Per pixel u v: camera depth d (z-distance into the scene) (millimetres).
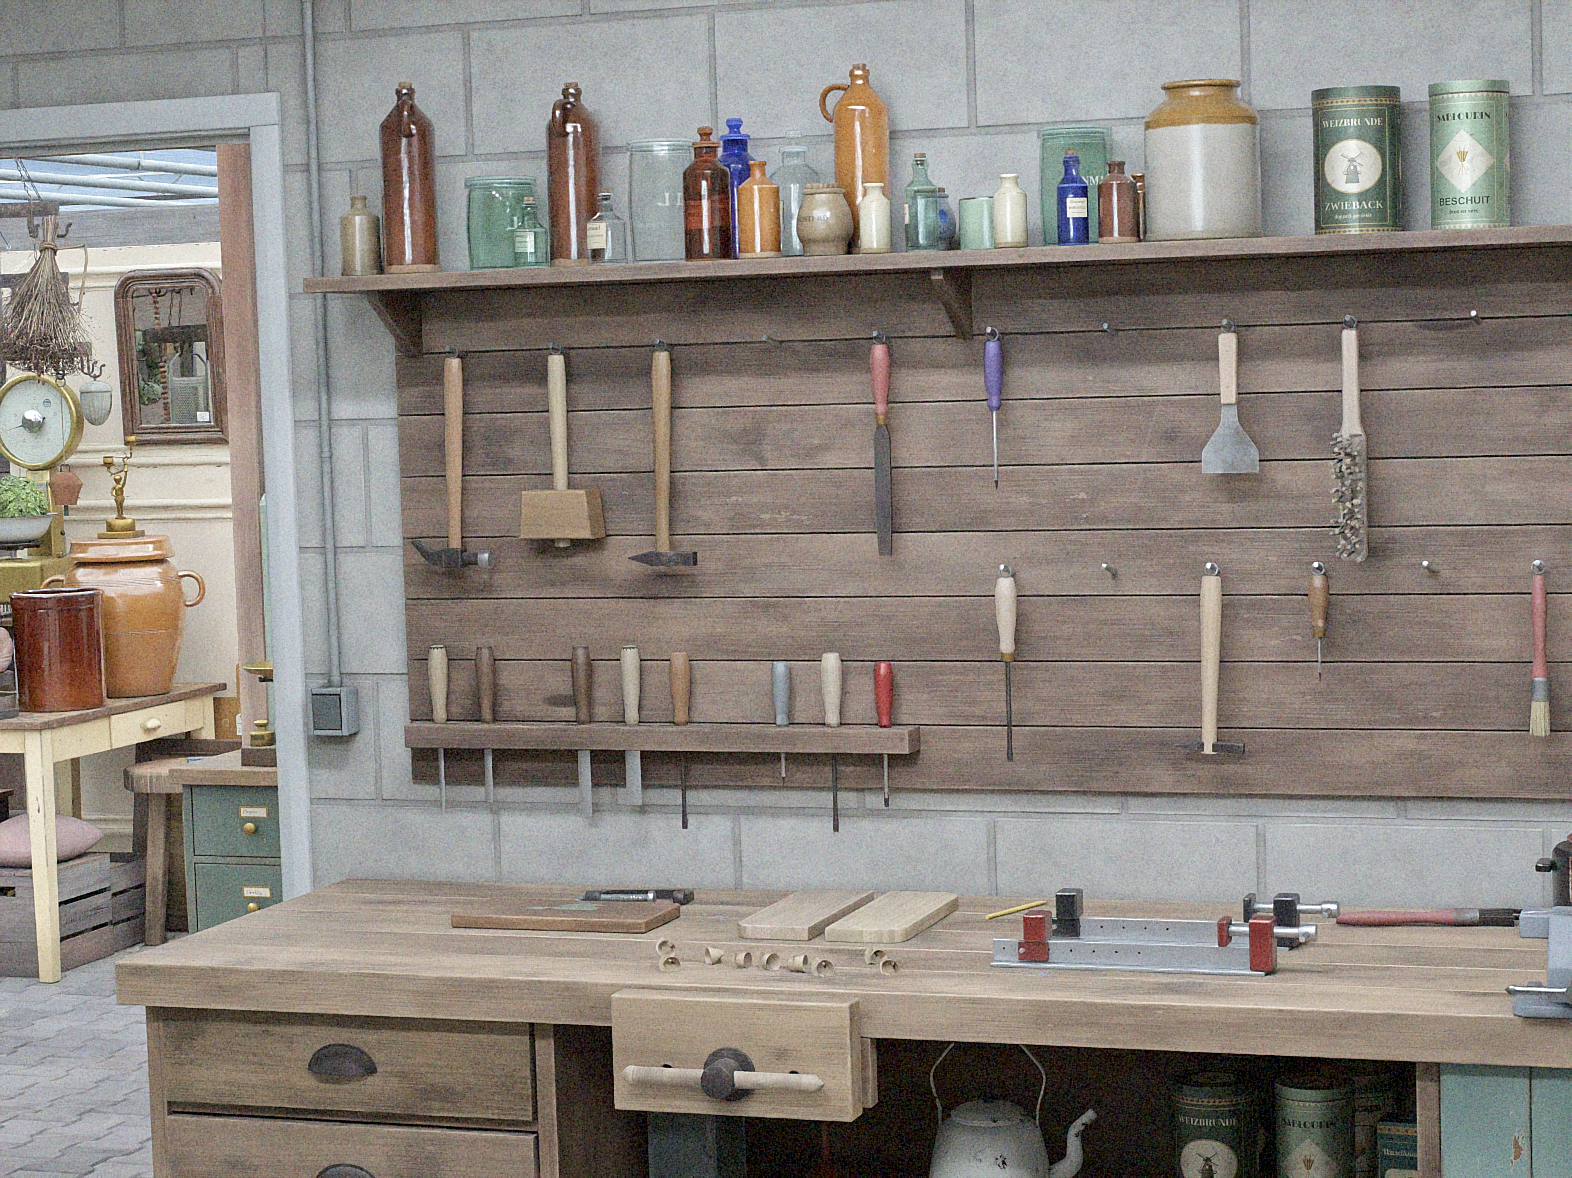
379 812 4934
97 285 9782
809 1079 3852
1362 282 4343
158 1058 4348
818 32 4596
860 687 4631
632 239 4717
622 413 4721
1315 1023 3760
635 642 4743
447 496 4773
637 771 4728
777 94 4624
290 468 4921
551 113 4595
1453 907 4392
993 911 4483
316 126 4859
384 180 4679
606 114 4716
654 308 4691
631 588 4739
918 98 4554
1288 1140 4173
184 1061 4324
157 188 15992
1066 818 4569
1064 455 4502
